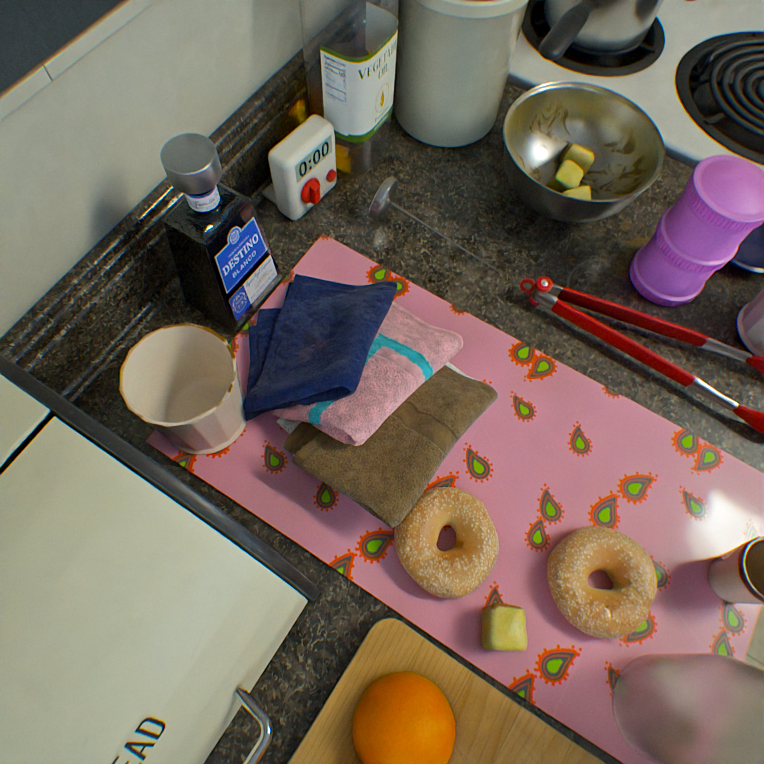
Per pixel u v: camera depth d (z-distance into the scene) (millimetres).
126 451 338
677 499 510
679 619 470
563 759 413
